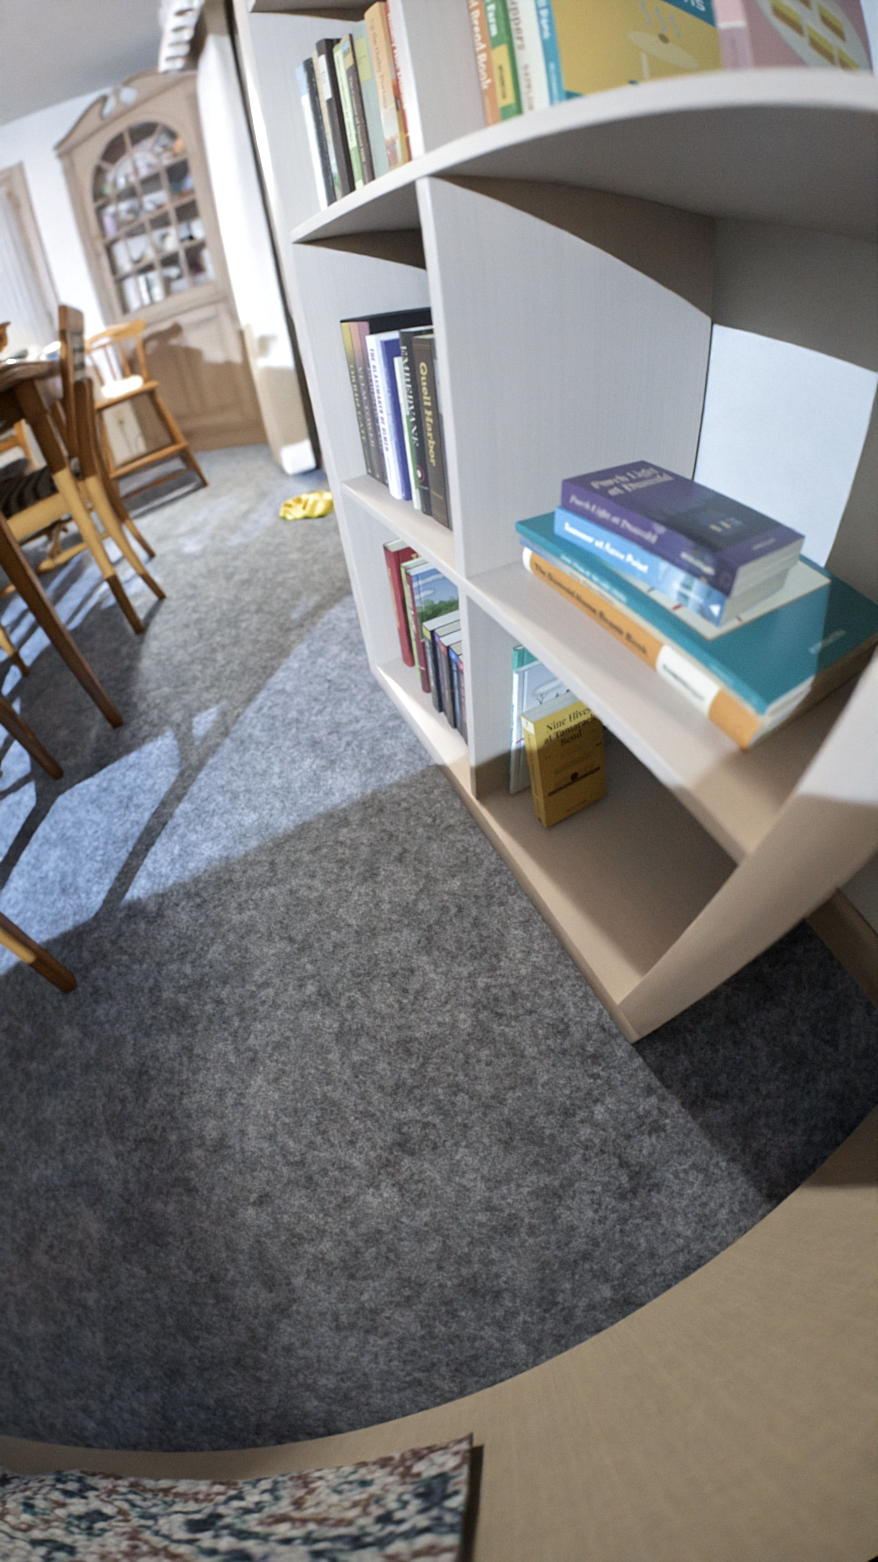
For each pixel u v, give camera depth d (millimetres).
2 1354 253
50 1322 316
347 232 423
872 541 353
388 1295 387
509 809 736
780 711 281
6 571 700
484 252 266
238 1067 581
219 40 494
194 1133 524
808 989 542
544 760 640
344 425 638
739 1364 131
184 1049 599
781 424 381
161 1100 552
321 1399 291
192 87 855
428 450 500
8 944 564
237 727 983
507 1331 344
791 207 168
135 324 1616
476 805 748
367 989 639
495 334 318
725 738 321
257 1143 516
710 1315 205
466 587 477
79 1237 414
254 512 1706
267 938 699
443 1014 608
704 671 317
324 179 356
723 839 284
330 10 176
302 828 815
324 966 665
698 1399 118
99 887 777
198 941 703
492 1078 549
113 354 2090
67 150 1038
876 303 218
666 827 683
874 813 172
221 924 718
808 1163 400
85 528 1011
